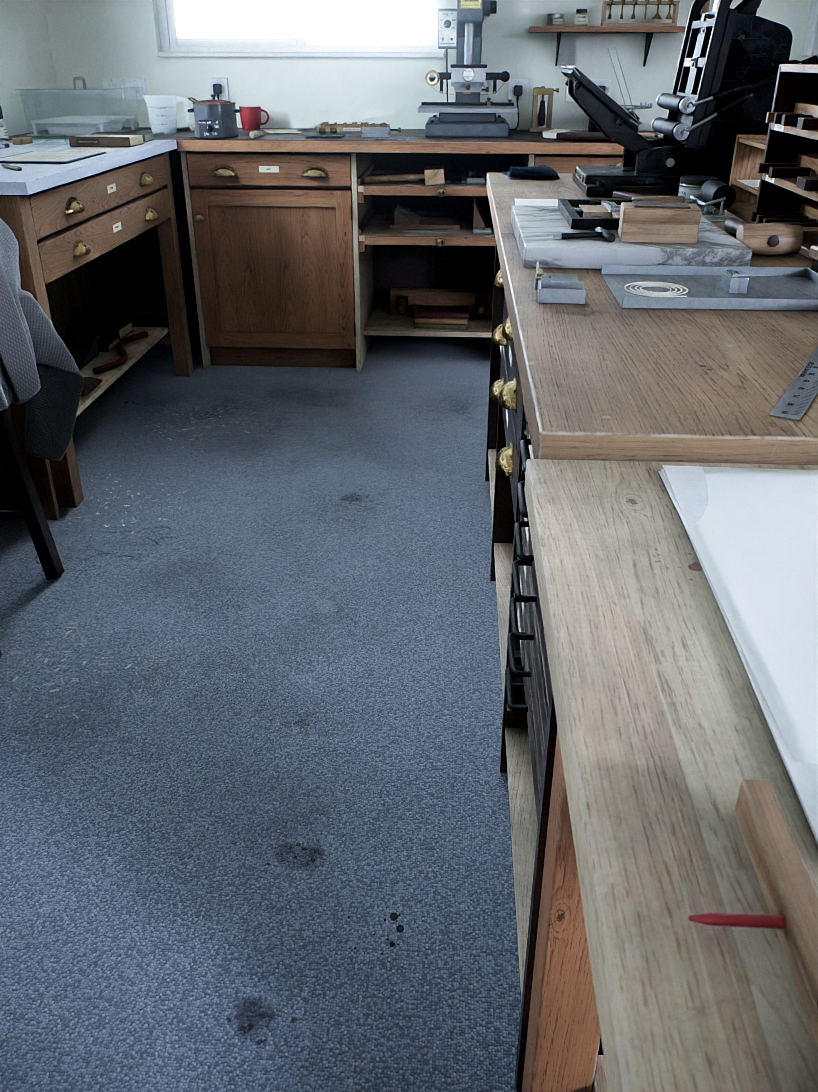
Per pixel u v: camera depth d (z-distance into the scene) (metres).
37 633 2.066
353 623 2.107
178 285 3.558
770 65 1.906
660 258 1.304
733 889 0.358
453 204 4.049
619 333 1.008
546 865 0.877
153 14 3.770
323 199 3.488
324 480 2.820
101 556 2.386
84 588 2.242
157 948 1.337
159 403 3.443
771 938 0.338
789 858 0.346
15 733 1.761
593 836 0.382
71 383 2.089
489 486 2.784
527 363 0.909
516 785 1.484
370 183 3.518
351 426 3.234
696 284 1.221
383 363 3.903
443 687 1.893
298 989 1.278
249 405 3.426
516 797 1.460
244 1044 1.207
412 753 1.713
